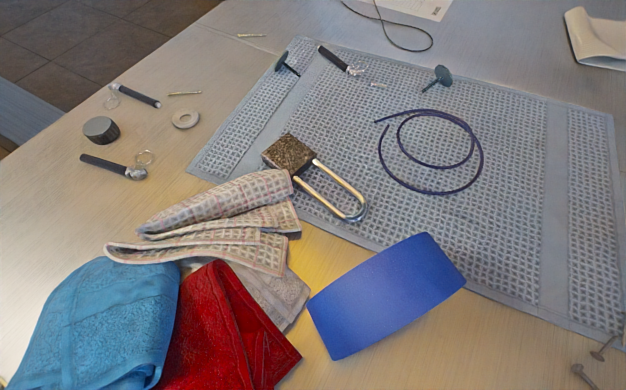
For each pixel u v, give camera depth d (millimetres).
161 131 380
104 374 171
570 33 470
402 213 309
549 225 299
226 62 455
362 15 518
